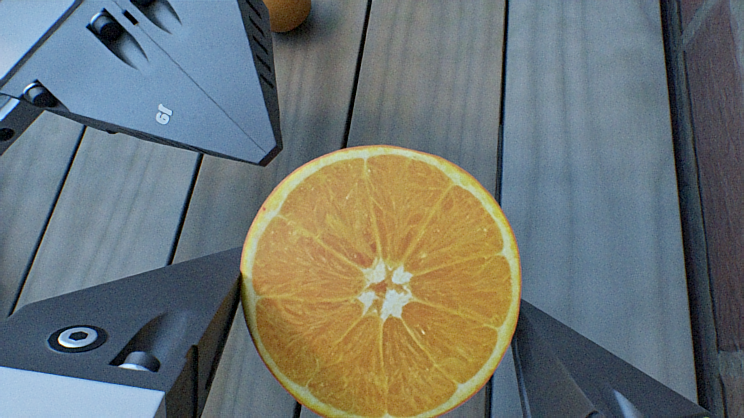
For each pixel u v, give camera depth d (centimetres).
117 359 7.6
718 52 28.8
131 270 32.7
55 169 36.9
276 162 34.1
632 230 28.6
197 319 9.1
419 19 37.0
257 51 13.7
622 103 31.8
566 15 35.0
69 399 6.4
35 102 13.2
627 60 32.9
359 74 36.1
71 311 8.4
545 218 29.7
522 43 34.7
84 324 8.1
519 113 32.6
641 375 10.9
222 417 28.2
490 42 35.2
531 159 31.3
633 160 30.2
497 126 32.5
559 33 34.5
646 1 34.4
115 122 13.3
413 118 33.8
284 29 36.7
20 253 34.6
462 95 33.9
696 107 31.1
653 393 10.2
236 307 12.0
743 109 25.7
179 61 13.2
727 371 25.4
